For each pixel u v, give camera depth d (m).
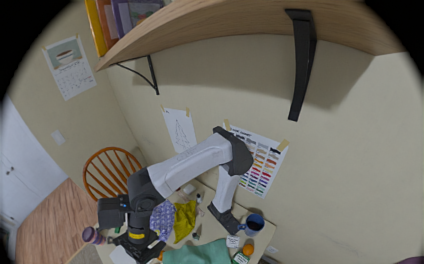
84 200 1.567
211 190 0.741
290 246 0.643
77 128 0.732
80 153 0.823
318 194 0.345
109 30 0.180
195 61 0.316
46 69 0.353
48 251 0.923
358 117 0.174
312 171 0.318
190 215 0.624
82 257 0.994
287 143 0.319
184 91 0.421
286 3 0.053
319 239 0.454
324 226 0.397
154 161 1.222
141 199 0.220
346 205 0.294
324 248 0.465
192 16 0.092
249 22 0.117
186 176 0.271
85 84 0.637
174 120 0.571
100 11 0.130
